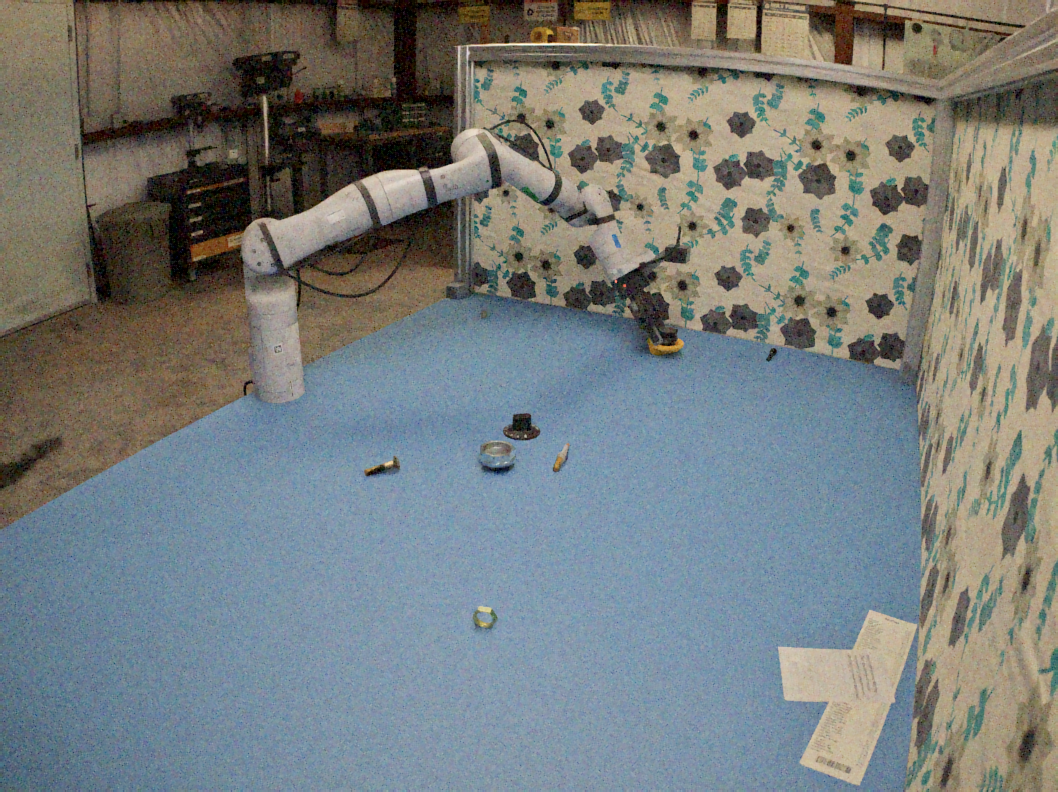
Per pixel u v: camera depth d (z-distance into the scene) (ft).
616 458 3.743
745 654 2.430
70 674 2.109
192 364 11.393
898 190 4.555
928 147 4.338
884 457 3.779
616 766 1.989
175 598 2.576
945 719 1.656
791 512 3.283
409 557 2.933
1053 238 1.576
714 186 5.165
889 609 2.612
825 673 2.313
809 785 1.873
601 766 1.990
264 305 3.994
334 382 4.556
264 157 17.648
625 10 19.991
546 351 5.132
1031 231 1.834
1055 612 1.105
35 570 2.606
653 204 5.429
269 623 2.506
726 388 4.610
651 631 2.554
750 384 4.681
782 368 4.962
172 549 2.865
